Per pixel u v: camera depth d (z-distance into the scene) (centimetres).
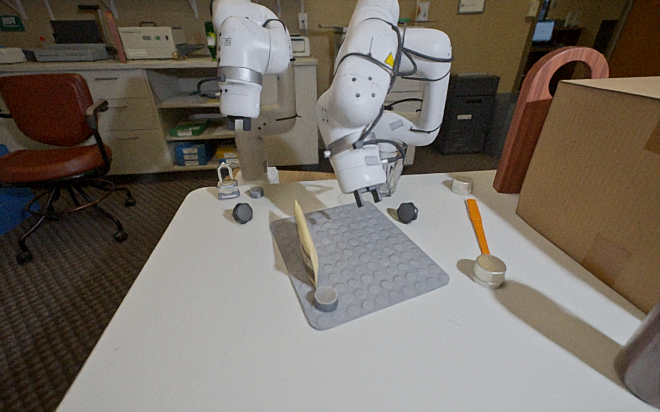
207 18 236.4
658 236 35.8
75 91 163.2
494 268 41.3
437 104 62.1
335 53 246.8
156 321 37.7
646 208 36.7
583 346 34.2
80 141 173.8
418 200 63.5
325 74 267.1
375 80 39.0
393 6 49.5
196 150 229.8
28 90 157.3
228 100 50.9
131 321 37.7
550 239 50.6
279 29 52.7
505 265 41.8
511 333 35.8
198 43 244.1
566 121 45.9
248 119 53.3
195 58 220.2
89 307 130.5
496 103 265.3
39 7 221.1
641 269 37.8
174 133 221.7
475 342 34.8
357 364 32.6
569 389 30.2
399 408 28.8
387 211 59.8
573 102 44.5
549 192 50.0
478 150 282.8
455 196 64.9
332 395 29.9
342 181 43.0
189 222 57.1
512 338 35.2
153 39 205.9
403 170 252.1
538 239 51.5
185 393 30.2
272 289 42.2
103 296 135.9
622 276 40.1
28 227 184.4
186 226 55.9
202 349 34.3
